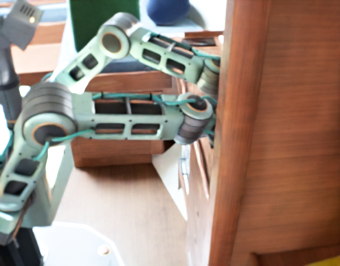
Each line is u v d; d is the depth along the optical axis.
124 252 1.970
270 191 0.777
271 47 0.584
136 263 1.924
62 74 1.198
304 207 0.820
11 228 0.891
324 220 0.856
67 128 0.709
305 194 0.795
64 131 0.708
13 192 0.840
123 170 2.392
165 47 1.036
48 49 2.614
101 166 2.416
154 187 2.293
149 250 1.980
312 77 0.624
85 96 0.744
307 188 0.784
